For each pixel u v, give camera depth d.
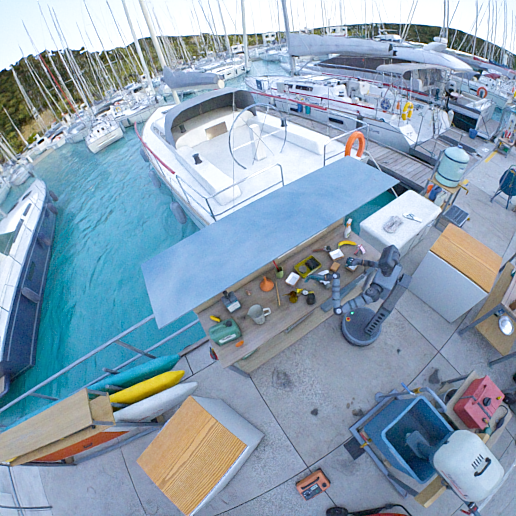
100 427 1.329
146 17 4.056
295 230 1.306
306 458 1.705
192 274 1.244
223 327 1.618
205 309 1.968
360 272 1.904
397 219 2.439
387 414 1.531
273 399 2.123
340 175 1.576
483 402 1.070
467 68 4.877
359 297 1.463
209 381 2.347
